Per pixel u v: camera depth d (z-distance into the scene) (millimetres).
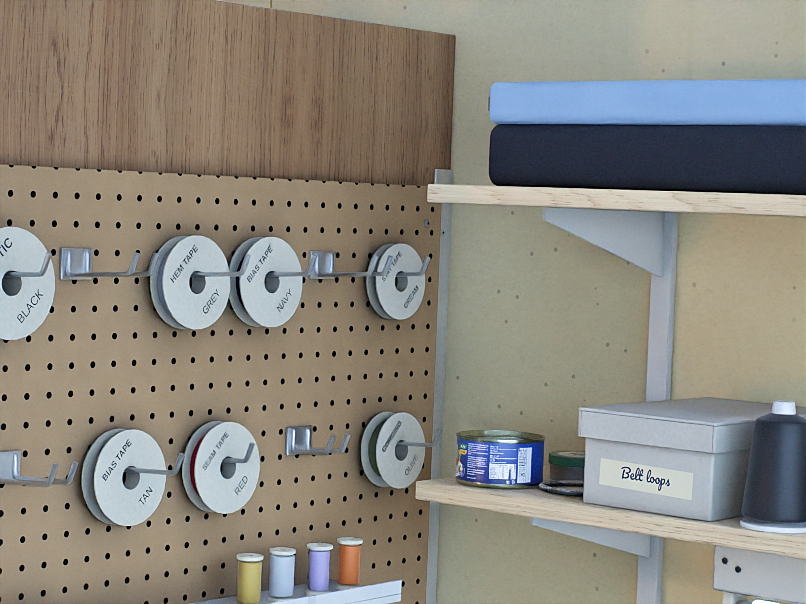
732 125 1809
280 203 2043
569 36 2193
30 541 1818
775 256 2037
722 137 1801
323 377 2107
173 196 1929
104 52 1884
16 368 1794
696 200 1802
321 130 2119
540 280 2220
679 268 2108
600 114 1889
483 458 1973
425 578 2256
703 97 1819
